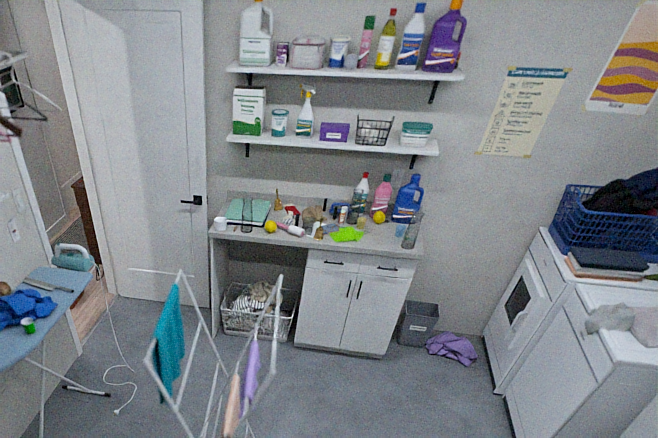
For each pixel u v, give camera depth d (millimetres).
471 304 3445
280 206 3117
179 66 2670
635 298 2335
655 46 2227
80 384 3296
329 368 3379
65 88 2941
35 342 2214
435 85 2541
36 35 4227
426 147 2639
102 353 3533
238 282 3807
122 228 3556
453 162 2796
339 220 2959
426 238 3169
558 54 2334
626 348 2066
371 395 3181
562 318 2531
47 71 4467
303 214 3014
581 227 2496
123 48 2672
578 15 2216
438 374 3319
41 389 2716
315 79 2660
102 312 3907
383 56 2393
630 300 2324
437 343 3439
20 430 2949
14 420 2866
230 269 3735
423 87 2565
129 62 2717
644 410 2048
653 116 2418
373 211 3004
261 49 2478
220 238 2949
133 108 2899
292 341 3603
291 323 3766
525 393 2788
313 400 3155
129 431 2983
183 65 2656
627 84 2351
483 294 3365
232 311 3449
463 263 3234
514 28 2303
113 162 3187
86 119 3012
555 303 2583
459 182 2867
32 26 4156
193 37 2545
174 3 2456
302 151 2957
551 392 2503
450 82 2520
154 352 1619
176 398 3186
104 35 2648
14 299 2234
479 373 3320
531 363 2783
